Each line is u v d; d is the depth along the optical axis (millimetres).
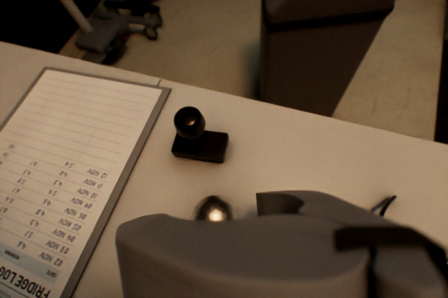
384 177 221
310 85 973
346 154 236
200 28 1686
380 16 681
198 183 249
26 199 270
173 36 1698
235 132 266
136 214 246
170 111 293
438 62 1270
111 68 343
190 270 58
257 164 247
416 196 210
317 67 880
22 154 299
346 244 60
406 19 1423
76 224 248
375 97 1245
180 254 65
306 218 82
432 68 1261
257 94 1374
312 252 59
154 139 280
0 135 318
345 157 235
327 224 75
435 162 219
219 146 244
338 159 235
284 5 668
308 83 962
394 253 55
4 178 288
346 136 244
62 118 313
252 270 54
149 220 109
